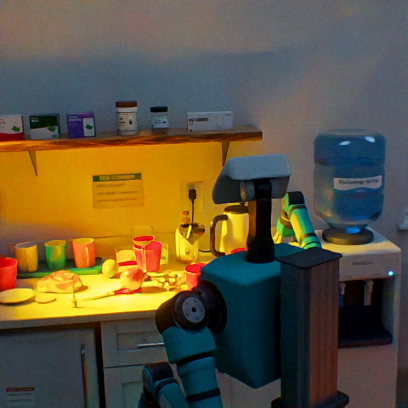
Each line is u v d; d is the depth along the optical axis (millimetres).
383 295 2674
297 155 2775
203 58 2639
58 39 2556
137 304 2255
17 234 2706
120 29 2575
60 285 2364
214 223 2508
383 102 2769
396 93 2768
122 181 2706
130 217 2747
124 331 2236
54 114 2498
